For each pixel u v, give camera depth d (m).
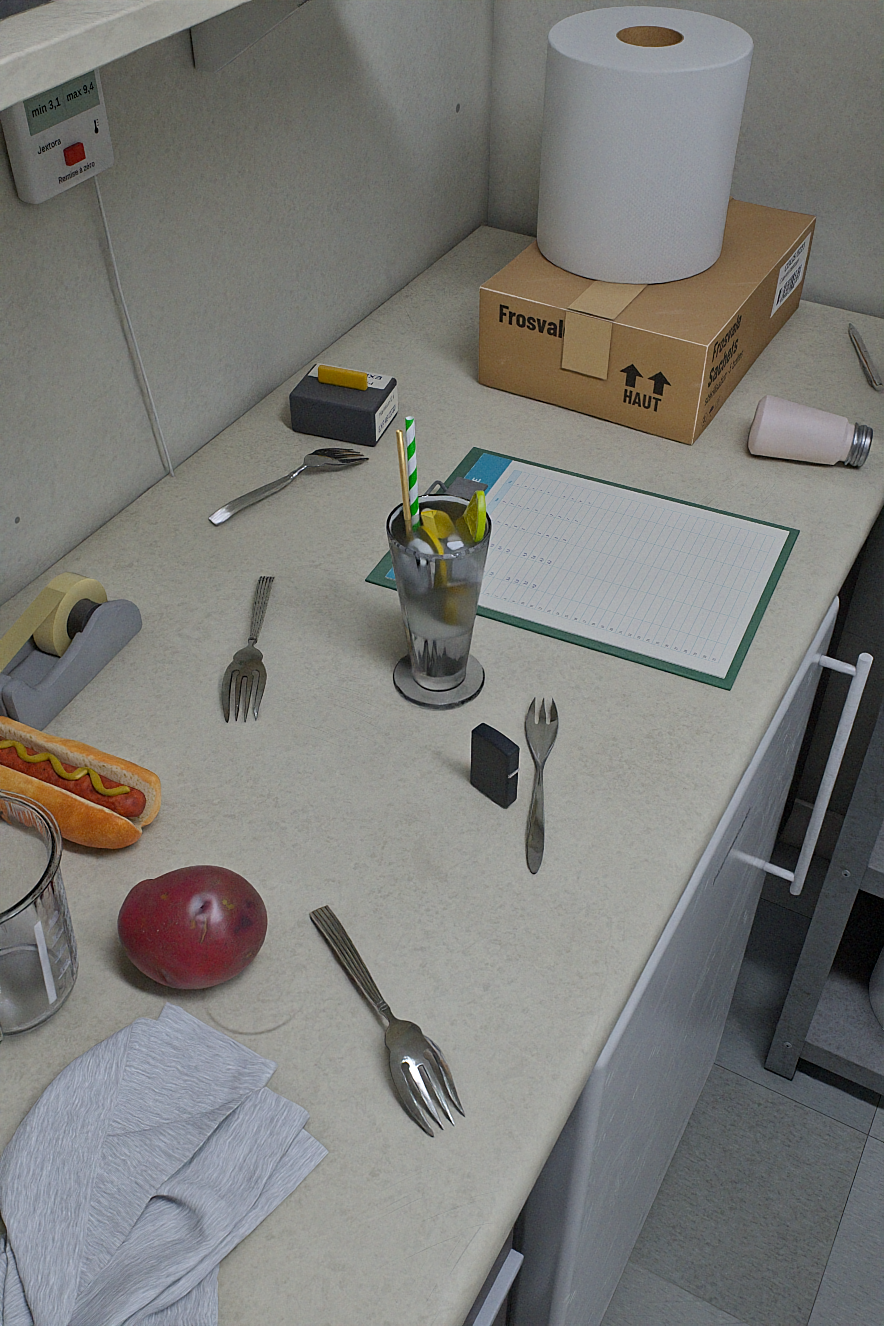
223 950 0.759
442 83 1.424
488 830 0.890
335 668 1.012
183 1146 0.699
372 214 1.384
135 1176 0.685
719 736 0.959
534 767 0.935
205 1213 0.668
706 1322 1.509
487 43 1.484
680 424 1.239
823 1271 1.553
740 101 1.191
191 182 1.105
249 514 1.163
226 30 1.021
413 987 0.797
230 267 1.193
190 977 0.761
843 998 1.717
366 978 0.788
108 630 0.998
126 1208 0.675
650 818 0.899
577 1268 1.067
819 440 1.196
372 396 1.233
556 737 0.953
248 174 1.171
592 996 0.793
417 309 1.456
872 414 1.294
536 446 1.249
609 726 0.966
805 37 1.328
